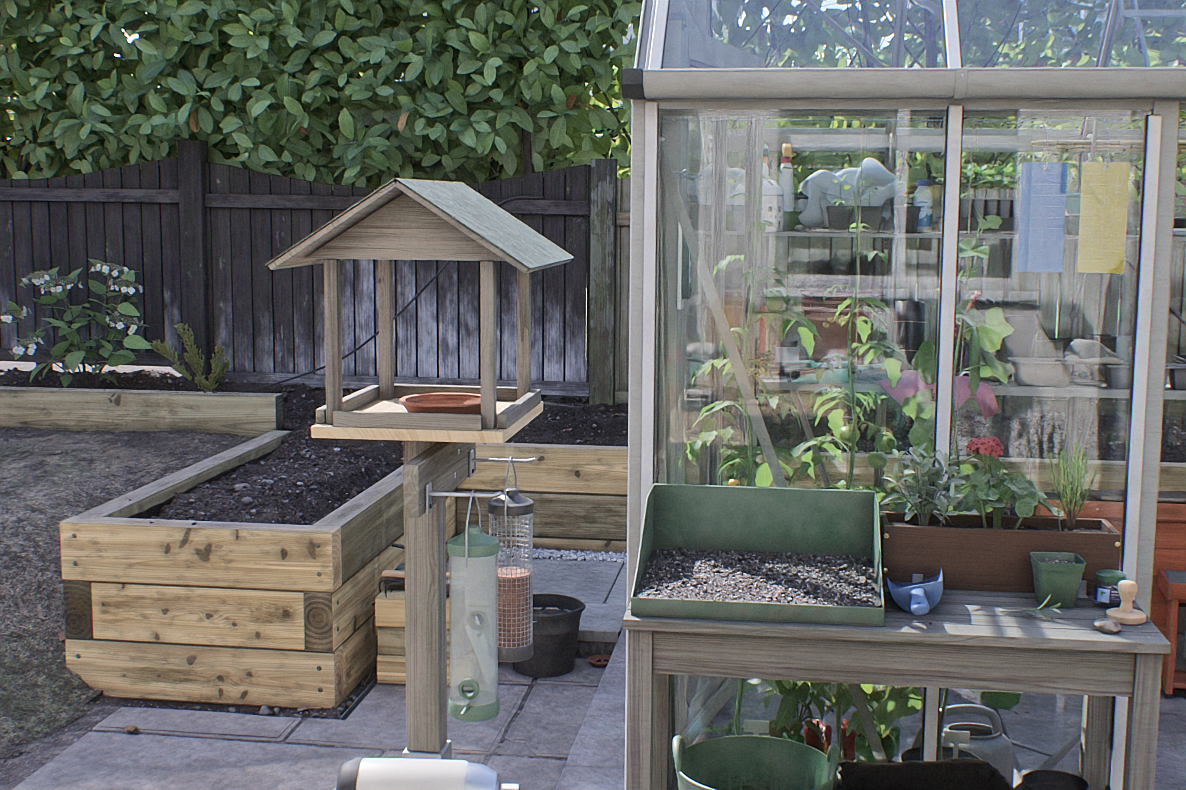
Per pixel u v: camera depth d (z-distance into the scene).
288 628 4.772
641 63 3.114
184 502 5.427
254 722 4.590
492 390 1.901
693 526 3.054
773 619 2.651
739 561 2.950
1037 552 2.818
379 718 4.643
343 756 4.326
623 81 2.954
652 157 3.059
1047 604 2.753
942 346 3.026
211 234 7.353
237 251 7.331
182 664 4.839
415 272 7.220
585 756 4.069
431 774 1.244
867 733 3.211
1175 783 3.894
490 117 6.943
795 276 6.964
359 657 5.049
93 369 7.064
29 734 4.446
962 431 6.759
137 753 4.329
